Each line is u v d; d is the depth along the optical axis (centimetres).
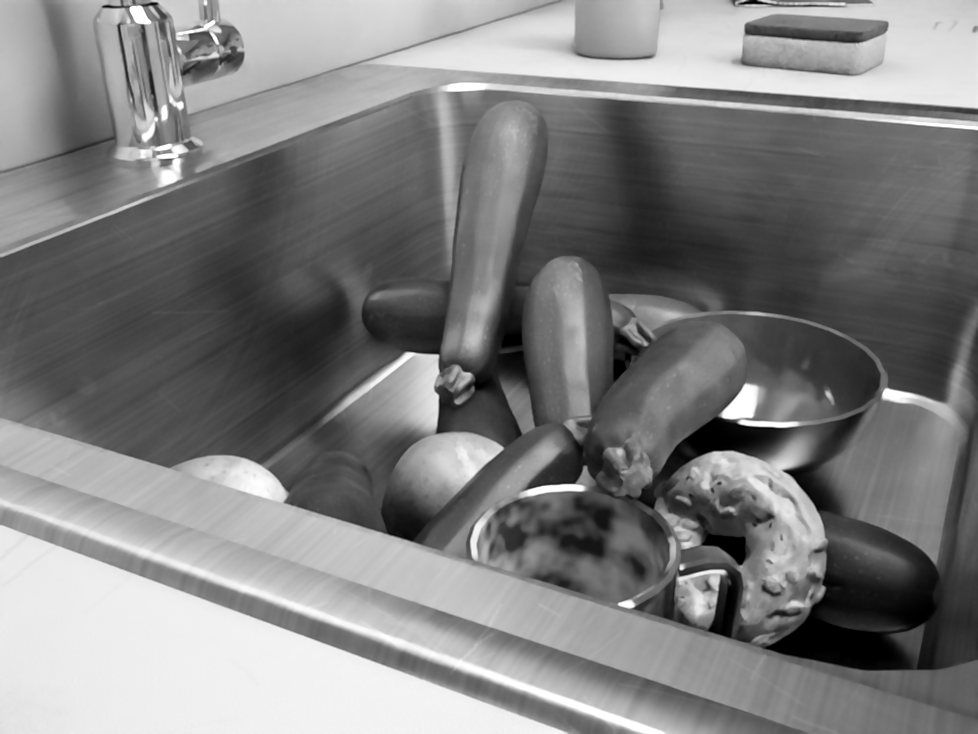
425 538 42.7
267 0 72.6
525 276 78.4
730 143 67.6
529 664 20.5
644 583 41.6
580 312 55.1
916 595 44.2
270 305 61.0
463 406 57.8
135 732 19.7
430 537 42.6
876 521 55.5
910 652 46.4
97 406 50.2
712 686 20.1
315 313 65.1
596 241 74.6
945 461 60.7
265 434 62.2
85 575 24.1
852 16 101.5
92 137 61.0
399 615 21.9
